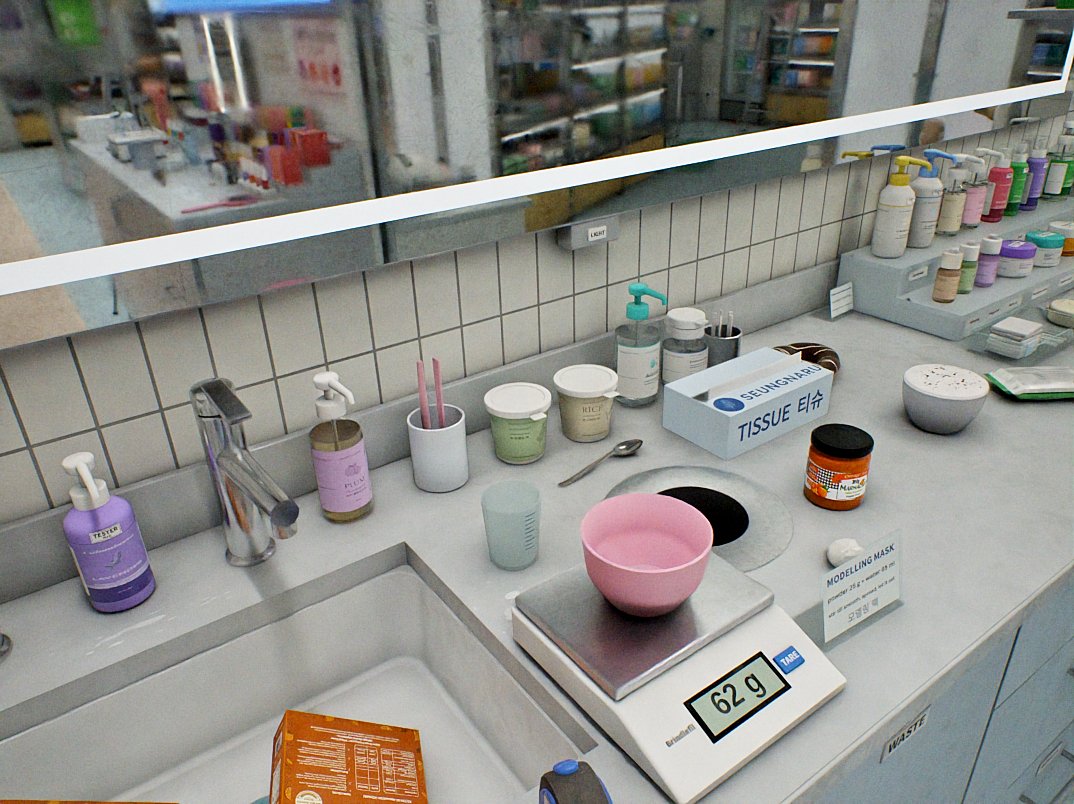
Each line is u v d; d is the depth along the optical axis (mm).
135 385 799
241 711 799
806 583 774
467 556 829
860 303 1405
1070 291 1470
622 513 706
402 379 983
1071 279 1466
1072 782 1163
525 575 799
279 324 865
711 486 929
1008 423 1040
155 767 761
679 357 1126
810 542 831
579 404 999
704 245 1218
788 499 902
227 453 756
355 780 685
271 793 672
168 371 813
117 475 821
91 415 785
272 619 793
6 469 757
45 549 791
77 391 769
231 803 740
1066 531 833
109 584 750
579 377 1025
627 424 1072
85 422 784
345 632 846
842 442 856
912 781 798
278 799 646
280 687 818
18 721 677
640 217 1119
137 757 748
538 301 1066
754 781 582
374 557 841
